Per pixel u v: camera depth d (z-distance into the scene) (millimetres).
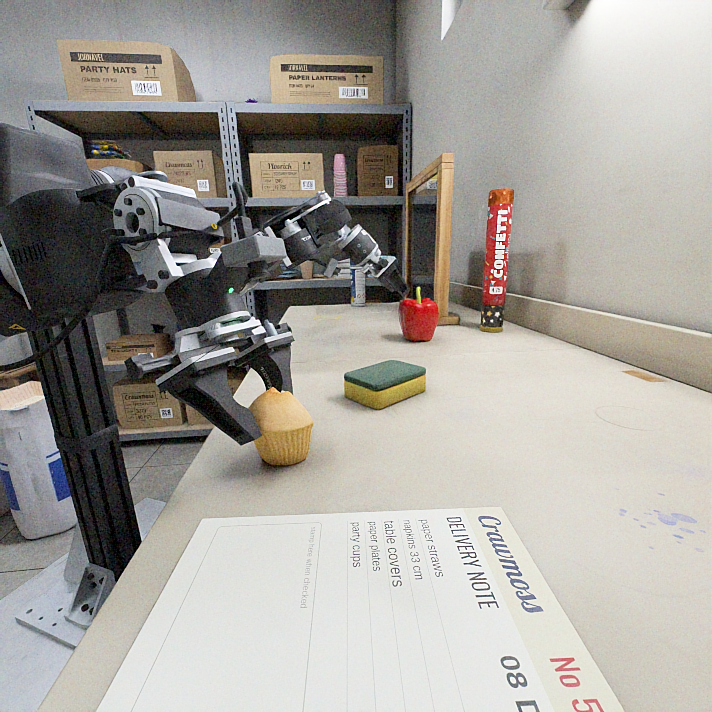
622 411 412
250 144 2202
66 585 699
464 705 146
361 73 1812
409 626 178
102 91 1735
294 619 182
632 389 475
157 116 1886
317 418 414
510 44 910
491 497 274
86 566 654
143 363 246
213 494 285
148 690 154
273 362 343
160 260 285
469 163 1189
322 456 335
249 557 221
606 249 636
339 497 278
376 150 1946
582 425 382
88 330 576
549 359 614
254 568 213
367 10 2088
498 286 798
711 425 375
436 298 916
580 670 157
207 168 1904
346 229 716
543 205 808
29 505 1430
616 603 190
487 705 146
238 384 2193
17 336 2341
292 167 1918
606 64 616
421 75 1665
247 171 2229
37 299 290
